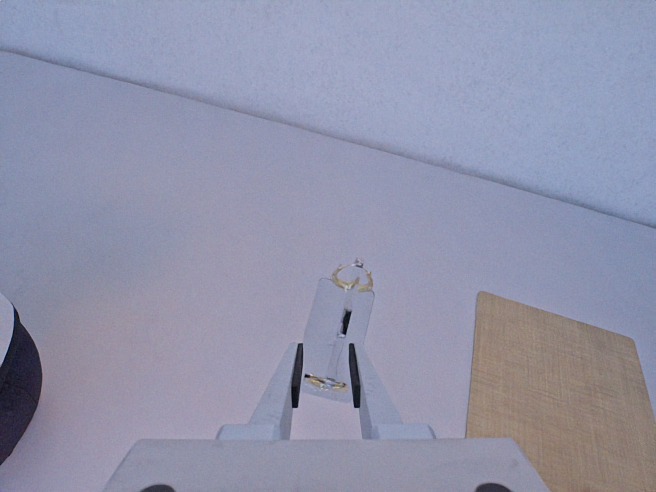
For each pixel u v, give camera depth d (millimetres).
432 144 824
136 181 653
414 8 682
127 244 550
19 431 315
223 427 87
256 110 909
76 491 337
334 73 799
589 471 397
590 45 632
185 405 402
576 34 629
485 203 727
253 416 99
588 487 385
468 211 702
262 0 755
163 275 519
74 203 597
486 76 712
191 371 429
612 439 424
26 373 323
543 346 504
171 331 461
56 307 465
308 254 578
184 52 876
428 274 578
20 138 703
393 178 750
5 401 300
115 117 793
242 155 745
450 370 468
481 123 766
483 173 827
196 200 636
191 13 815
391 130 835
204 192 653
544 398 451
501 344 499
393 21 706
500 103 732
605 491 384
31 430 367
